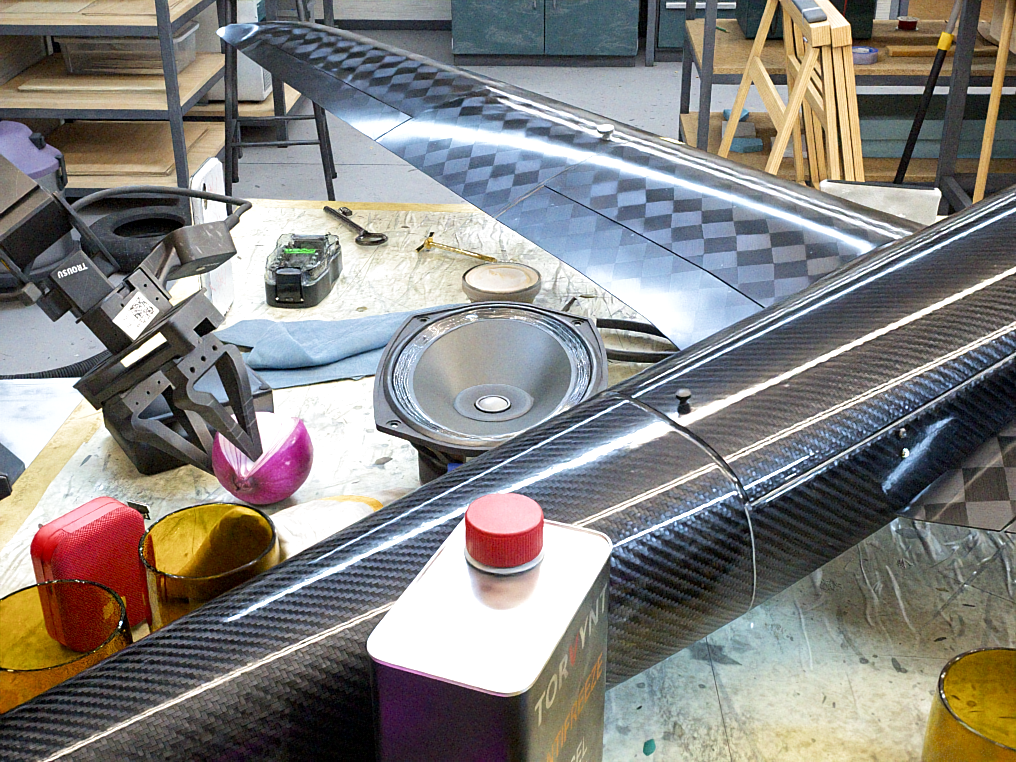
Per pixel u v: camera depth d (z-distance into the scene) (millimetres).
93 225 3597
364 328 1152
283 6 5295
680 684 740
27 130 3231
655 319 946
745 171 1114
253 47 1601
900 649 768
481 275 1198
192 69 4080
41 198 835
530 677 457
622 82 5359
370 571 607
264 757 552
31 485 935
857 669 752
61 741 534
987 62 3663
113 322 854
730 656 762
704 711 720
